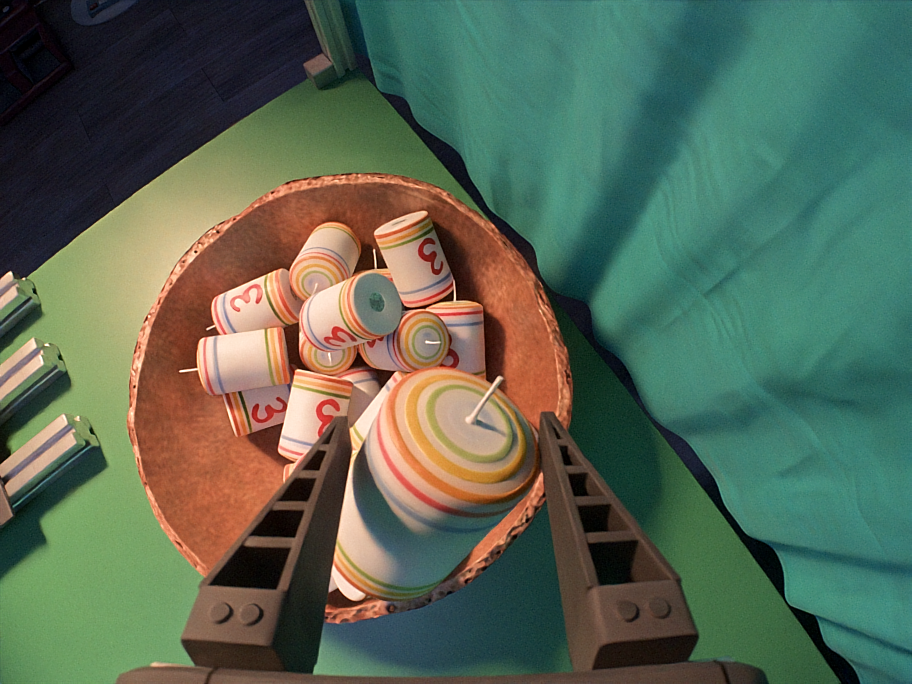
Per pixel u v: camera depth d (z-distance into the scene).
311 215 0.487
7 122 1.546
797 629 0.458
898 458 0.243
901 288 0.180
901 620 0.305
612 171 0.325
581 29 0.275
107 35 1.611
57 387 0.557
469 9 0.356
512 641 0.474
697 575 0.480
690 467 1.175
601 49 0.261
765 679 0.079
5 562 0.508
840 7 0.140
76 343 0.570
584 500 0.121
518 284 0.446
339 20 0.561
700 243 0.293
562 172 0.393
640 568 0.108
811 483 0.339
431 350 0.417
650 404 0.506
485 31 0.352
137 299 0.579
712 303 0.328
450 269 0.495
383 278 0.404
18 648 0.483
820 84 0.164
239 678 0.078
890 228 0.174
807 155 0.192
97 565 0.506
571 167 0.368
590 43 0.272
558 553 0.129
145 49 1.575
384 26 0.517
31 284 0.586
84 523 0.517
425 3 0.413
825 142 0.180
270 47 1.536
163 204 0.608
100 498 0.524
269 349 0.435
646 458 0.511
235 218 0.467
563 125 0.360
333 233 0.468
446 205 0.455
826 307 0.228
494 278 0.467
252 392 0.460
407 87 0.578
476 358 0.454
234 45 1.549
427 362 0.417
